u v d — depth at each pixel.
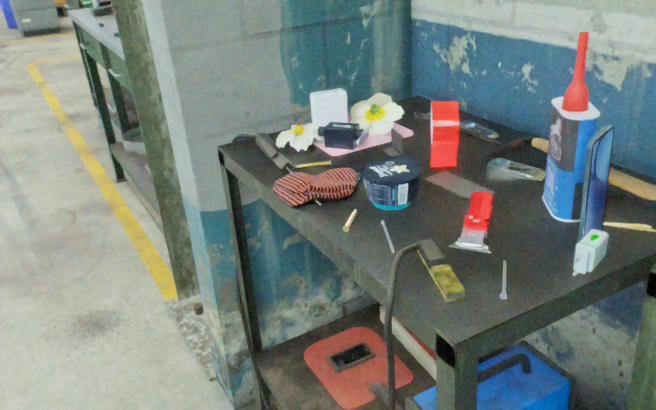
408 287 0.823
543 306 0.777
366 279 0.875
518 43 1.282
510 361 1.167
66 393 1.852
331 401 1.441
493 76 1.369
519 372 1.207
